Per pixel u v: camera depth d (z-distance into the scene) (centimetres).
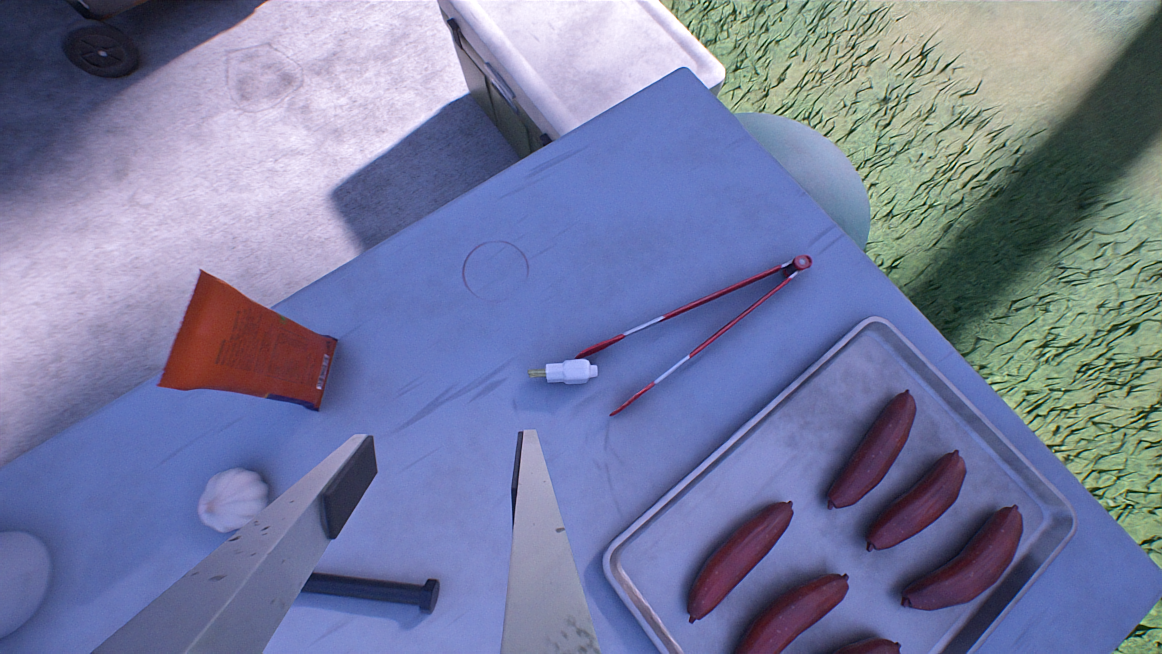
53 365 120.9
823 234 52.7
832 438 46.1
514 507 12.3
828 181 86.8
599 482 44.8
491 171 139.4
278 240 131.9
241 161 139.1
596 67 101.8
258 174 137.9
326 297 49.7
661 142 55.9
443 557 42.7
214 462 44.8
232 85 147.0
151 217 133.4
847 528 43.8
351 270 50.6
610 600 41.9
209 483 41.2
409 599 39.9
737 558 40.0
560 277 50.7
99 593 41.4
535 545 9.8
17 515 43.1
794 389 46.1
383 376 47.4
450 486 44.5
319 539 11.7
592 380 47.6
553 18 105.6
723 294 48.9
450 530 43.4
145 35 152.3
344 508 12.8
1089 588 42.7
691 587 41.1
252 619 9.0
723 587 39.5
